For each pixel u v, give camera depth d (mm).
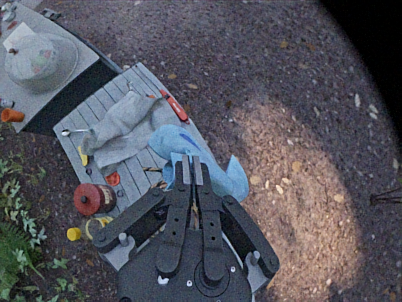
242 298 64
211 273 75
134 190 621
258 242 67
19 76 699
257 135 533
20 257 2027
